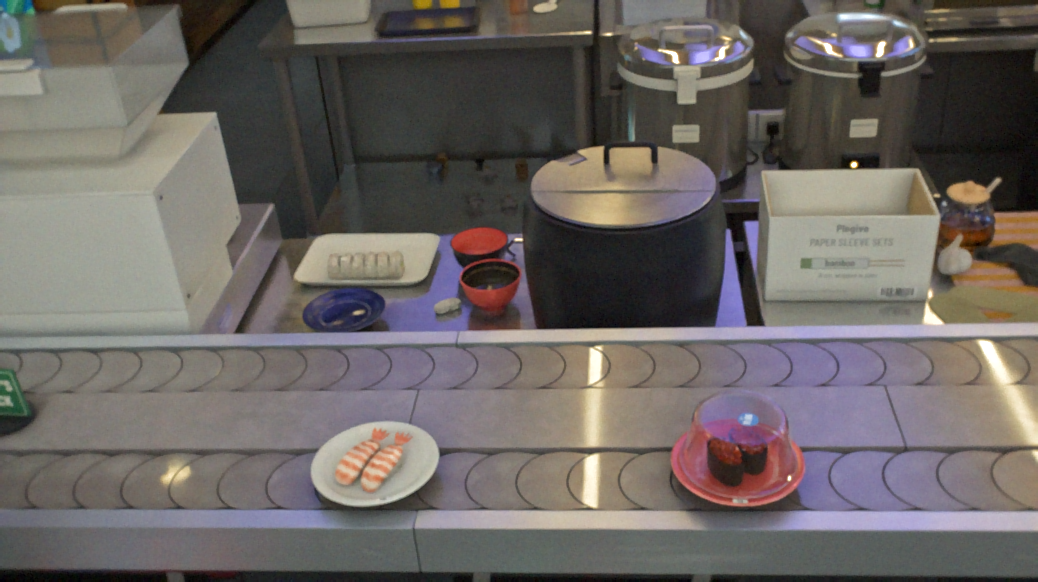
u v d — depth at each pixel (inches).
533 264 67.84
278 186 176.73
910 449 49.53
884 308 70.93
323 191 173.99
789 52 114.88
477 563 47.83
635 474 49.23
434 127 156.03
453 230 138.28
